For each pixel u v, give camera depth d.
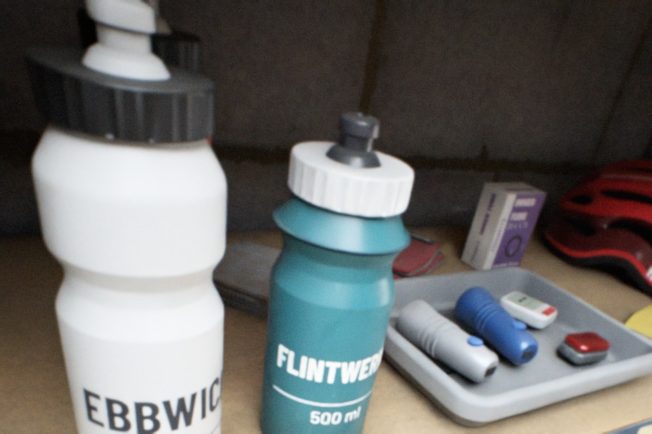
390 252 0.282
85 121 0.185
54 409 0.360
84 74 0.181
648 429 0.497
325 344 0.306
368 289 0.296
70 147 0.194
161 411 0.260
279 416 0.347
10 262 0.498
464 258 0.705
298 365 0.318
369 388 0.348
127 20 0.186
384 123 0.674
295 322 0.303
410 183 0.278
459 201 0.809
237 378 0.423
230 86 0.564
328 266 0.284
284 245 0.300
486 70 0.699
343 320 0.297
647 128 0.914
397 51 0.627
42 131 0.508
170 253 0.215
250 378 0.426
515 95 0.744
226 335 0.468
